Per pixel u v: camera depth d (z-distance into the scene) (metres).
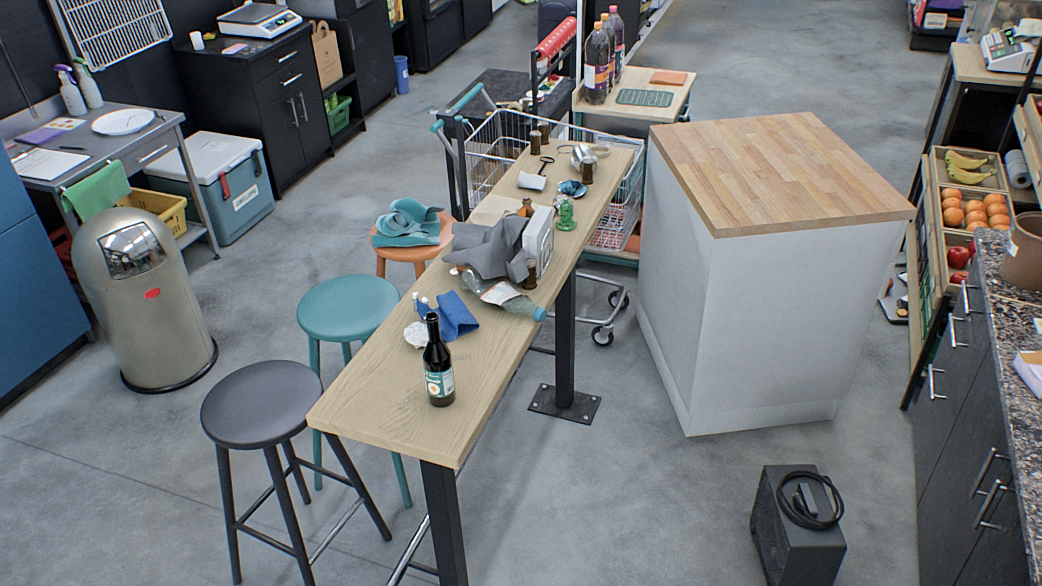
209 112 4.241
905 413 2.924
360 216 4.264
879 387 3.042
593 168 2.343
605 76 3.188
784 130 2.844
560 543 2.512
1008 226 2.912
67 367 3.312
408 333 1.712
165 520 2.642
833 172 2.570
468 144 4.958
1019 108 3.200
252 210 4.171
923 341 2.964
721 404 2.783
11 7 3.237
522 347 1.722
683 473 2.728
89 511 2.685
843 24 6.612
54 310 3.194
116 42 3.752
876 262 2.472
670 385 3.001
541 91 3.629
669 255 2.830
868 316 2.612
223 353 3.351
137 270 2.843
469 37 6.529
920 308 3.130
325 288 2.457
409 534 2.561
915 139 4.791
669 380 3.008
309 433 2.948
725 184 2.530
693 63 5.988
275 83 4.199
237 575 2.407
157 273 2.905
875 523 2.533
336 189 4.528
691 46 6.302
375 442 1.529
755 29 6.589
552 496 2.667
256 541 2.560
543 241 1.900
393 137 5.083
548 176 2.363
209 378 3.223
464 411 1.560
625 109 3.218
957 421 2.191
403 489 2.605
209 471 2.812
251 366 2.162
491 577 2.420
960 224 3.016
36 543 2.585
